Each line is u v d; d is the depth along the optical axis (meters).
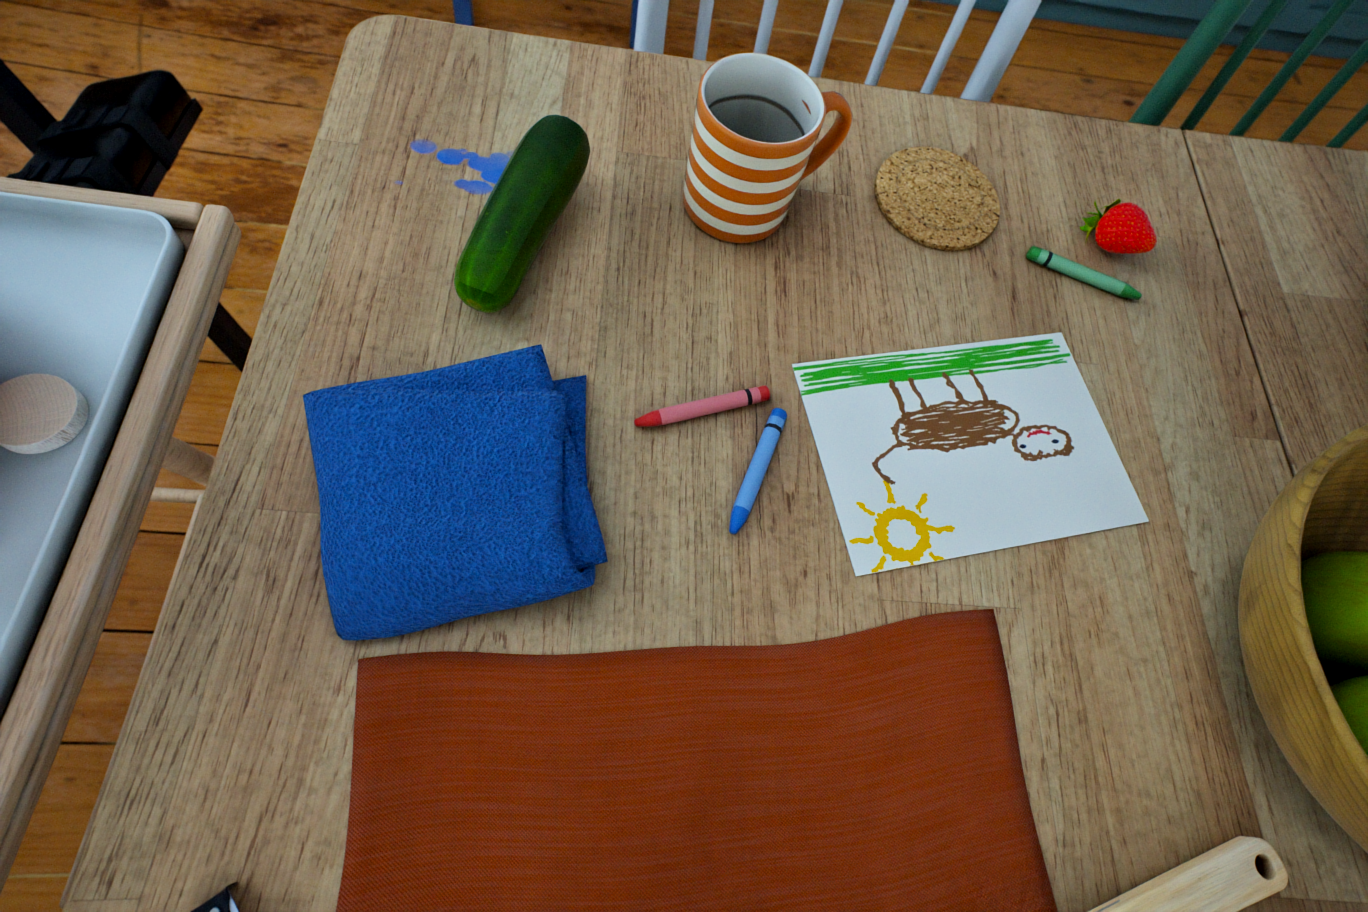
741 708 0.420
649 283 0.527
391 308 0.490
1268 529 0.408
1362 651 0.428
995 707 0.440
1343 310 0.612
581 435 0.467
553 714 0.404
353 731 0.388
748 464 0.481
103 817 0.359
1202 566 0.499
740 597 0.446
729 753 0.409
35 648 0.371
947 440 0.509
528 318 0.501
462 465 0.429
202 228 0.477
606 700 0.411
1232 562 0.504
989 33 1.896
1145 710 0.454
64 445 0.422
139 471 0.418
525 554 0.406
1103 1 1.873
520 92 0.581
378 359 0.474
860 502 0.481
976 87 0.842
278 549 0.419
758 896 0.384
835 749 0.418
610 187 0.556
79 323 0.452
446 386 0.453
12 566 0.394
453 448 0.431
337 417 0.430
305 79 1.522
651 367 0.500
